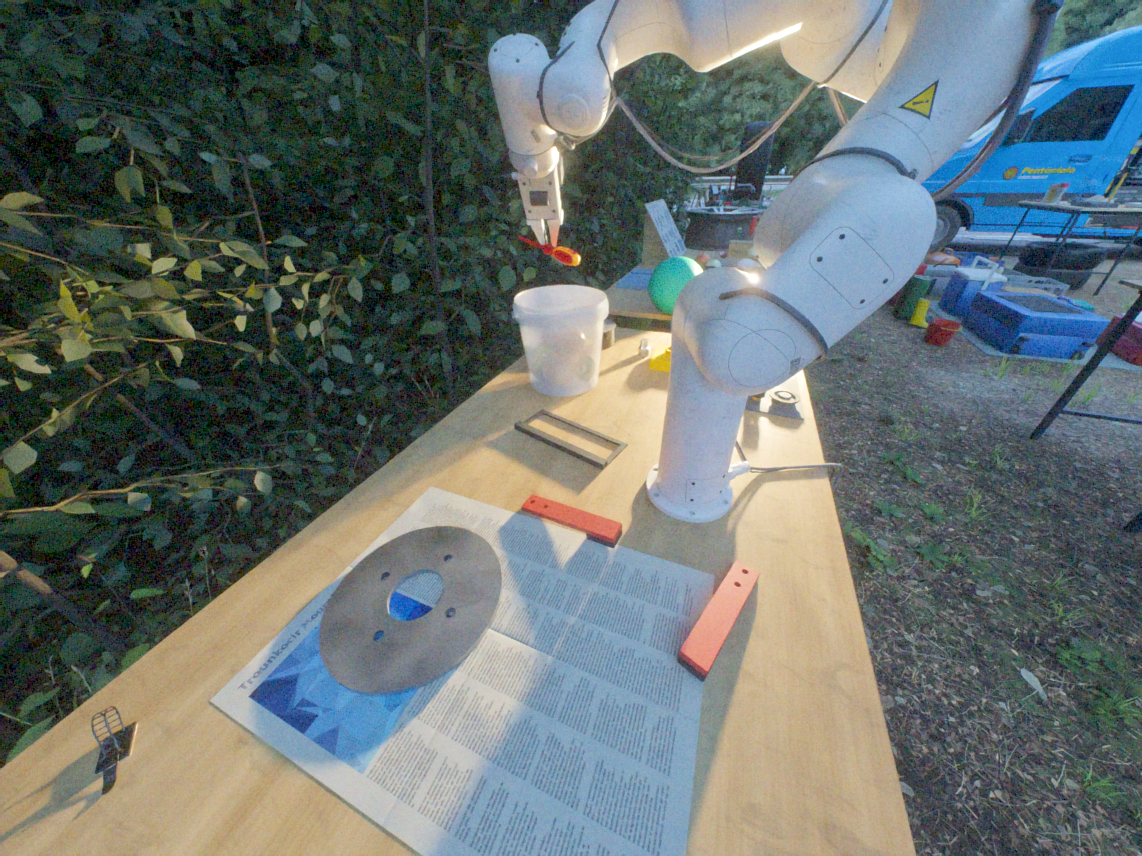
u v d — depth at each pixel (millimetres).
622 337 1075
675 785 285
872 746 303
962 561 1260
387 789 286
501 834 265
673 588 422
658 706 328
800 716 320
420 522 509
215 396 1062
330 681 349
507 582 432
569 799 280
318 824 271
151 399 922
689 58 392
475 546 465
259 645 377
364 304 2667
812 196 292
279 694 341
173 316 709
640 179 3117
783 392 752
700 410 426
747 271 1763
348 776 293
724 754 300
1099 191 4888
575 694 337
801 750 302
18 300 634
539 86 427
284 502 995
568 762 298
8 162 727
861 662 355
